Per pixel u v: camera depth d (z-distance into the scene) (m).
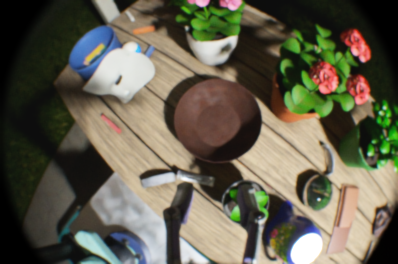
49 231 1.165
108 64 0.433
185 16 0.329
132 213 0.535
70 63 0.430
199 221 0.370
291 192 0.369
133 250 0.461
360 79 0.162
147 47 0.494
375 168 0.272
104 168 1.286
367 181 0.347
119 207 0.542
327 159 0.371
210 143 0.407
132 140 0.425
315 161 0.379
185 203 0.124
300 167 0.380
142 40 0.506
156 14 0.534
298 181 0.373
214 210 0.374
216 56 0.402
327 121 0.400
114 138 0.430
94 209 0.544
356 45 0.147
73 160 1.323
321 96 0.248
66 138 1.380
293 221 0.279
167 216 0.109
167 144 0.416
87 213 0.541
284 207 0.354
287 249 0.239
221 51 0.385
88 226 0.528
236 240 0.353
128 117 0.441
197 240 0.359
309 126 0.401
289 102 0.292
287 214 0.331
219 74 0.450
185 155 0.407
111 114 0.448
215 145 0.405
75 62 0.460
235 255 0.343
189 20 0.322
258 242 0.089
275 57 0.455
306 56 0.241
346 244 0.312
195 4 0.312
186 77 0.456
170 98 0.444
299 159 0.385
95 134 0.438
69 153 1.342
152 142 0.420
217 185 0.386
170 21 0.517
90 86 0.405
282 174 0.381
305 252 0.226
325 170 0.371
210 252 0.350
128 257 0.417
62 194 1.254
